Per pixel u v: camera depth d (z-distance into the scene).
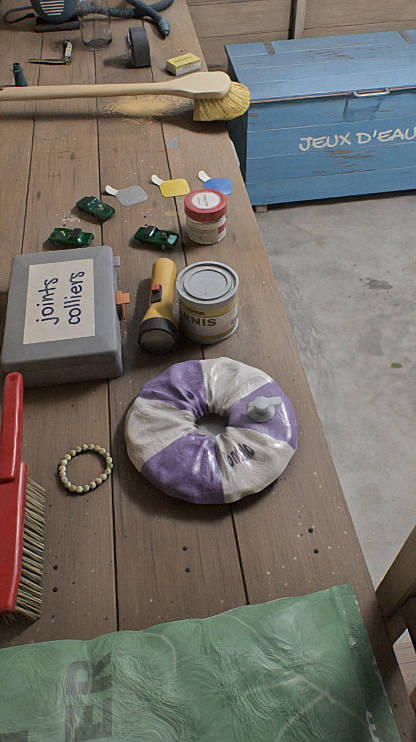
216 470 0.658
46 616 0.587
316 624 0.486
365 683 0.493
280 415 0.699
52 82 1.347
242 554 0.623
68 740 0.401
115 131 1.198
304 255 2.258
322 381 1.861
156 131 1.194
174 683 0.433
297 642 0.467
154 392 0.725
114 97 1.293
